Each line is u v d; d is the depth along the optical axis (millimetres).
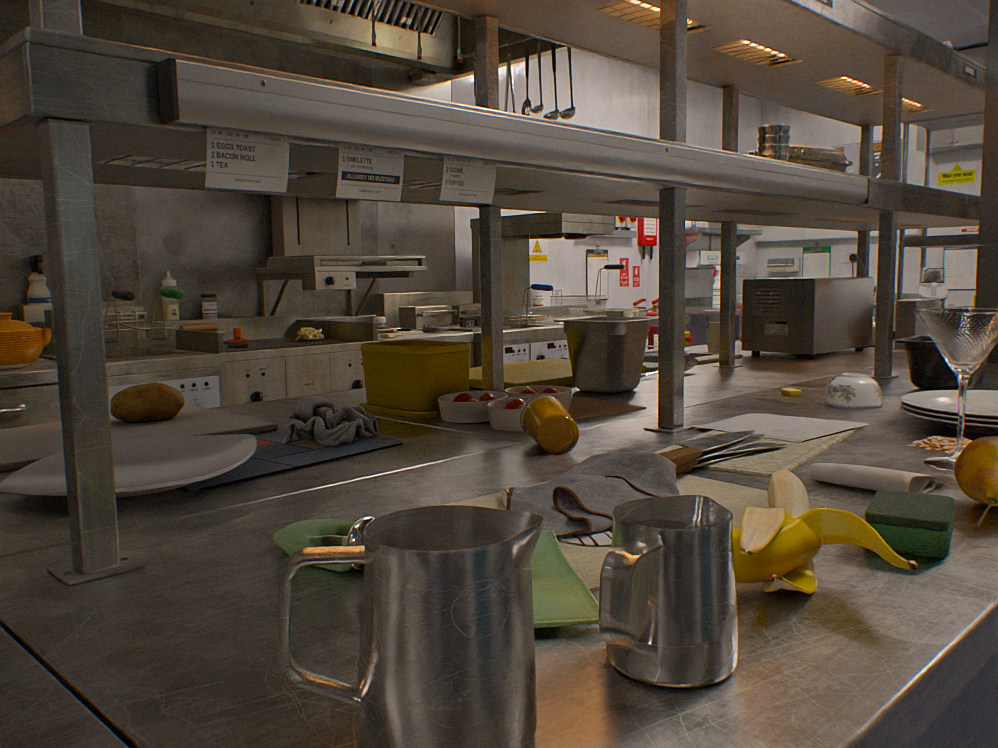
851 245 6517
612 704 475
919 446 1151
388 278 4358
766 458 1080
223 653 549
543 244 5175
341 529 703
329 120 785
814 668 514
